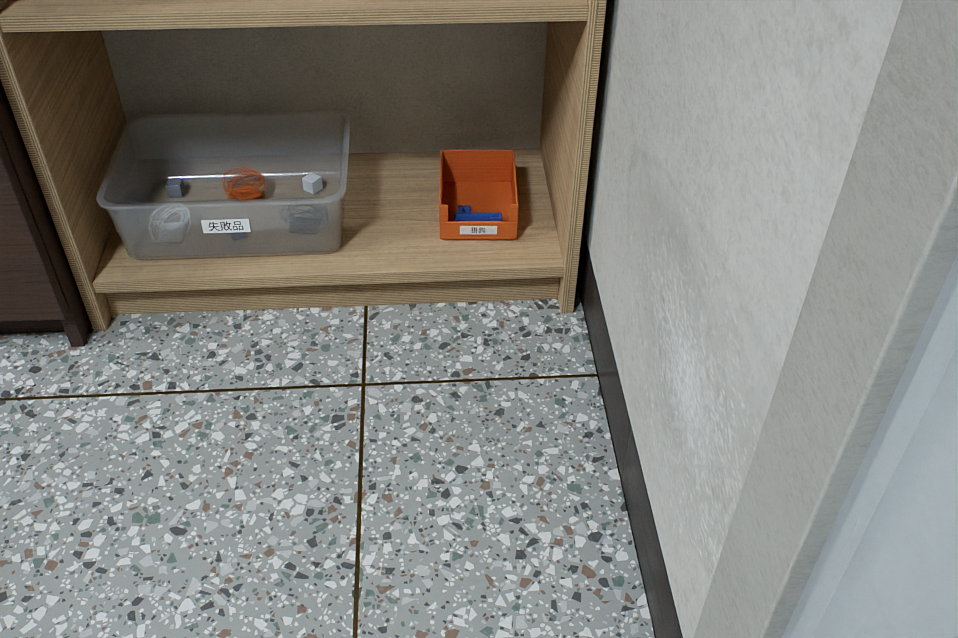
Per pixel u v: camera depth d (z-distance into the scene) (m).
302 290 1.271
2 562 0.994
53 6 0.978
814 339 0.422
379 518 1.039
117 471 1.084
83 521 1.033
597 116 1.138
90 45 1.234
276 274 1.222
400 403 1.166
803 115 0.527
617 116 1.023
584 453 1.110
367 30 1.302
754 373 0.622
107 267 1.229
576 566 0.997
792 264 0.551
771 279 0.585
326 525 1.032
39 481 1.072
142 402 1.162
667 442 0.859
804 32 0.522
